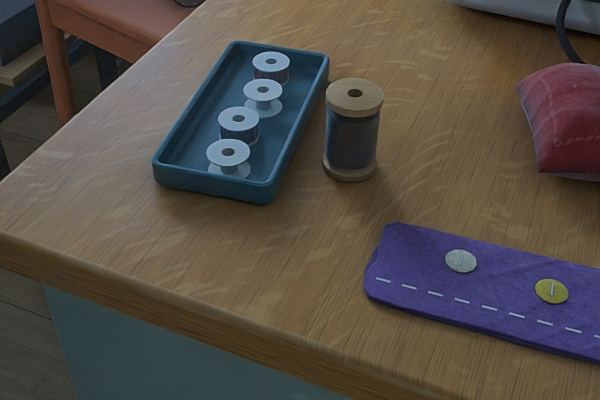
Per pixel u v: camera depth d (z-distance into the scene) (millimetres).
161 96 413
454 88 426
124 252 323
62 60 1267
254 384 340
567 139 347
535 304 303
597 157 348
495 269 317
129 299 318
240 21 478
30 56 1435
